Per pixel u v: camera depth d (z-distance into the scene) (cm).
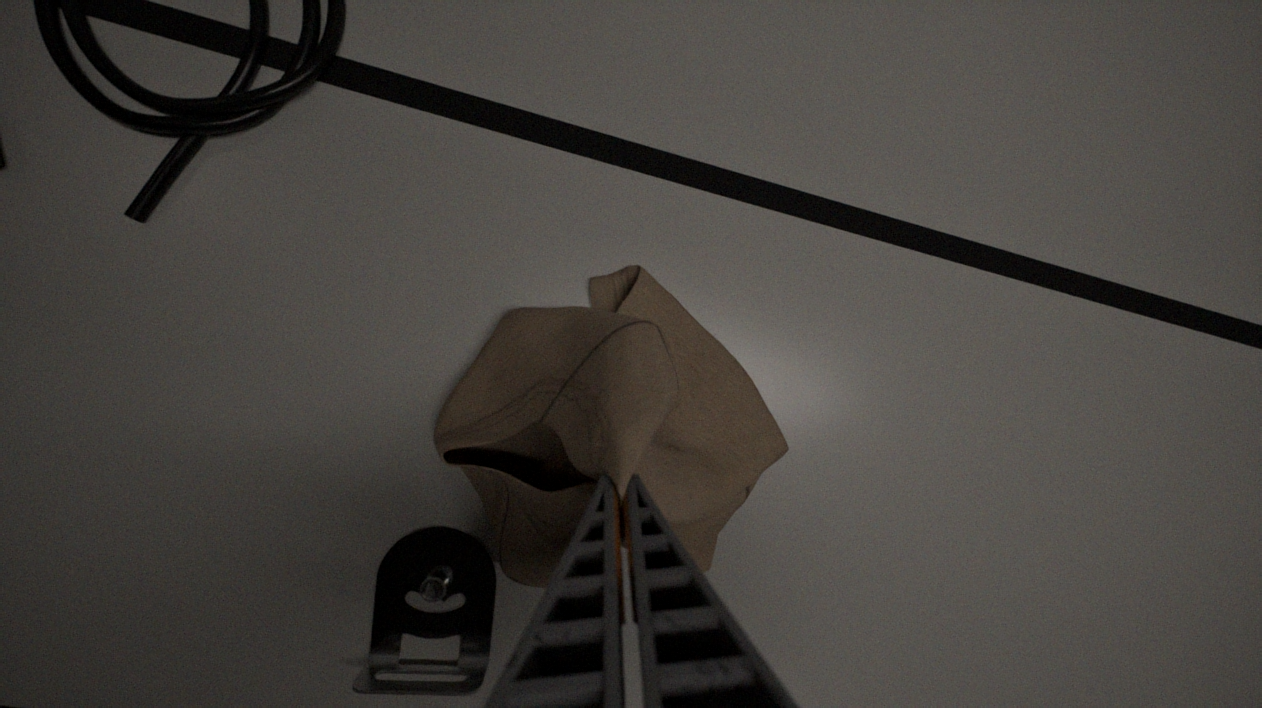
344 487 27.8
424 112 27.5
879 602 31.9
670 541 12.4
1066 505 33.2
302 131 26.8
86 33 24.9
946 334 31.7
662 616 10.2
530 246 28.4
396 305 27.7
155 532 26.7
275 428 27.2
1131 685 34.3
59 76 25.4
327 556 27.8
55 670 26.4
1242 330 34.2
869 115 30.5
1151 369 33.5
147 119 24.5
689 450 26.1
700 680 8.9
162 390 26.5
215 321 26.7
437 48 27.4
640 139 28.9
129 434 26.4
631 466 15.4
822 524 31.2
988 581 32.7
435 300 28.0
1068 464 33.1
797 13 29.7
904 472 31.7
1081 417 33.0
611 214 28.9
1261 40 33.5
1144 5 32.4
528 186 28.3
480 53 27.7
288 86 25.4
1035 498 32.9
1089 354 32.9
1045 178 32.0
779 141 29.9
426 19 27.3
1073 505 33.2
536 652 10.0
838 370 30.9
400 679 28.5
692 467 23.8
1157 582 34.2
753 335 30.2
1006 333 32.2
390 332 27.7
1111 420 33.3
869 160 30.6
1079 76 32.0
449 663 28.8
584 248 28.8
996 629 32.9
